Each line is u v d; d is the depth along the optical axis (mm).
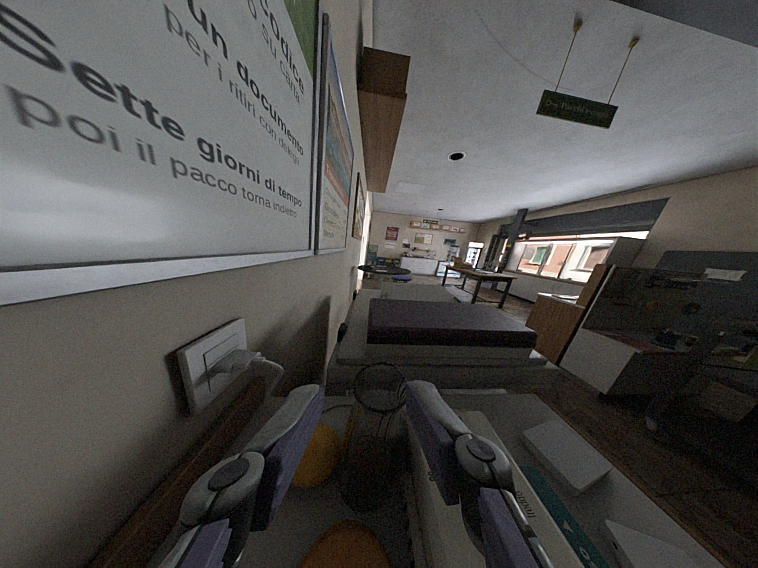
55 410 99
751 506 704
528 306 3460
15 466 89
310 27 306
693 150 1723
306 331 533
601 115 1039
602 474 226
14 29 72
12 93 74
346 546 149
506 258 4524
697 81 1110
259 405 289
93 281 99
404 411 297
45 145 82
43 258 86
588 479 219
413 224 6146
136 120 111
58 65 83
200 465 186
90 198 97
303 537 166
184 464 173
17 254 79
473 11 887
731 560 564
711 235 2058
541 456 244
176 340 159
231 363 195
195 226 156
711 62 1006
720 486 762
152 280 126
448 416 51
